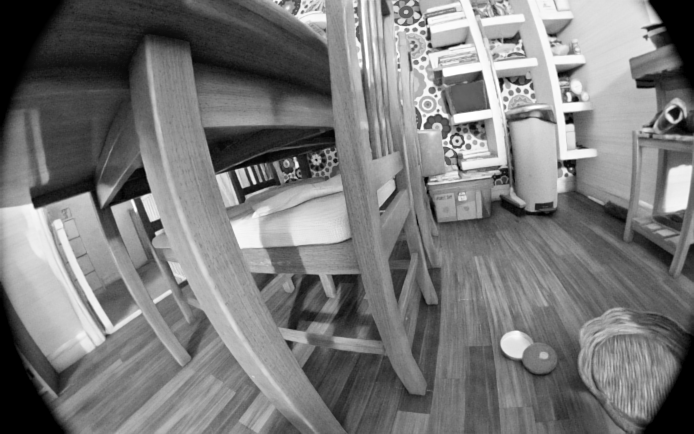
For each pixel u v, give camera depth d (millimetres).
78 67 90
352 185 290
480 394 355
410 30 1311
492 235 1035
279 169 2113
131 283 484
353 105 253
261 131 573
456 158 1542
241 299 203
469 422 303
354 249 325
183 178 160
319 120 473
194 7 115
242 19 158
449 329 576
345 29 221
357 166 278
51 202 270
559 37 898
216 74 226
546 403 265
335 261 354
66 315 538
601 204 857
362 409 401
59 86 78
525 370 360
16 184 140
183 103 157
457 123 1329
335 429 302
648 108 432
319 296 921
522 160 1064
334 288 898
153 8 92
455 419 321
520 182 1128
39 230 470
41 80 61
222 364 588
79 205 1387
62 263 576
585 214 885
